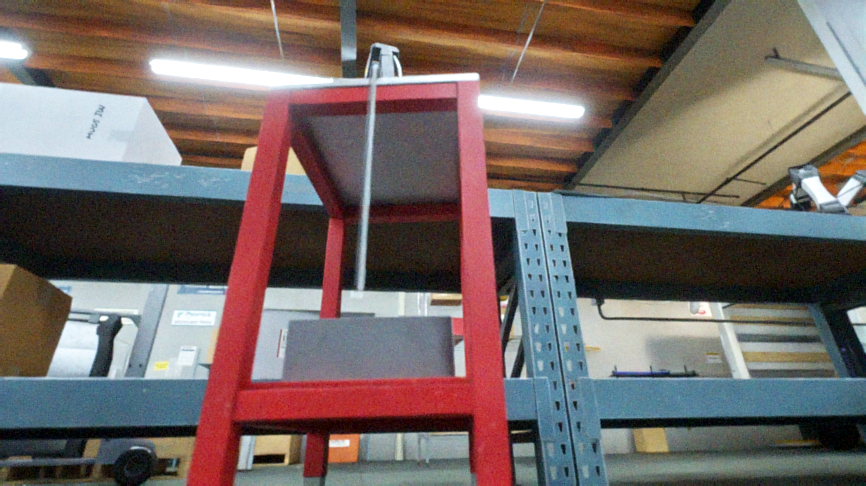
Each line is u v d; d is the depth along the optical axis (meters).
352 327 0.669
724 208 1.560
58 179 1.186
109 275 1.797
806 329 6.582
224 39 5.321
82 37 5.335
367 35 5.404
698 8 5.102
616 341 8.064
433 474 2.592
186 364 6.662
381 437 6.676
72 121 1.411
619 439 7.278
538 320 1.243
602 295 2.153
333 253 1.103
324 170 0.985
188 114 6.210
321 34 5.376
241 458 3.777
